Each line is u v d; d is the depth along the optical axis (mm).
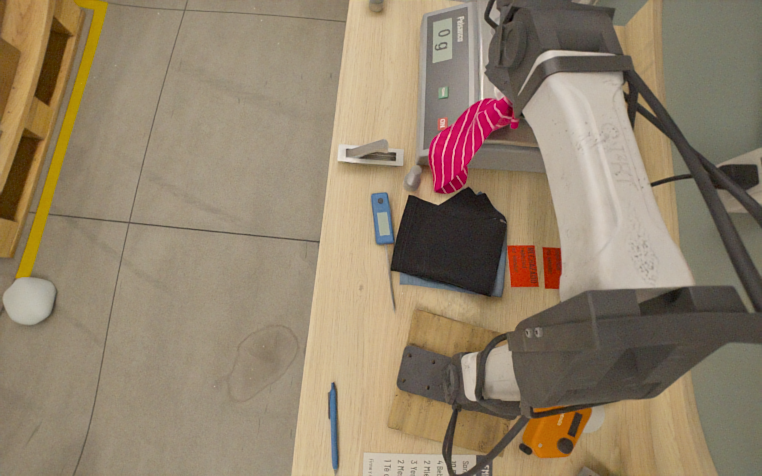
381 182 726
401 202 719
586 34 292
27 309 1448
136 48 1803
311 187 1686
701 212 615
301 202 1670
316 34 1853
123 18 1837
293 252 1621
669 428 614
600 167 248
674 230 655
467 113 665
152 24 1835
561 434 600
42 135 1644
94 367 1487
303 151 1721
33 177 1622
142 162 1679
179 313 1549
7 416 1443
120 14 1841
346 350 658
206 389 1491
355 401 641
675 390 608
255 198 1665
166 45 1811
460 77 692
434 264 678
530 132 644
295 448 622
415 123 755
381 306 676
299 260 1614
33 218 1605
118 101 1739
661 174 687
